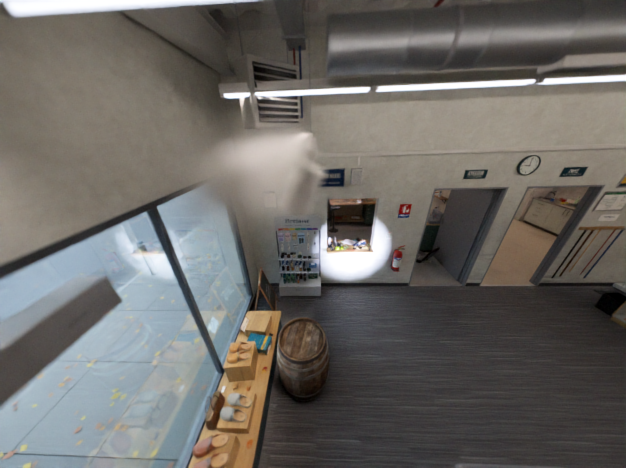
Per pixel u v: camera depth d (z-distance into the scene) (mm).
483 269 4048
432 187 3305
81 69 1090
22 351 746
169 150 1744
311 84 1922
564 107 2732
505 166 3114
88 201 1116
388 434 2223
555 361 2849
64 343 870
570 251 3722
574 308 3655
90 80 1134
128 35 1370
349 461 2050
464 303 3842
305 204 568
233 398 2034
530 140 2934
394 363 2896
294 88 1927
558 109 2745
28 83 887
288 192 565
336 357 3000
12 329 763
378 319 3580
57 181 983
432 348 3076
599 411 2341
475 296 3991
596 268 3944
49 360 821
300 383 2199
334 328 3448
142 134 1472
